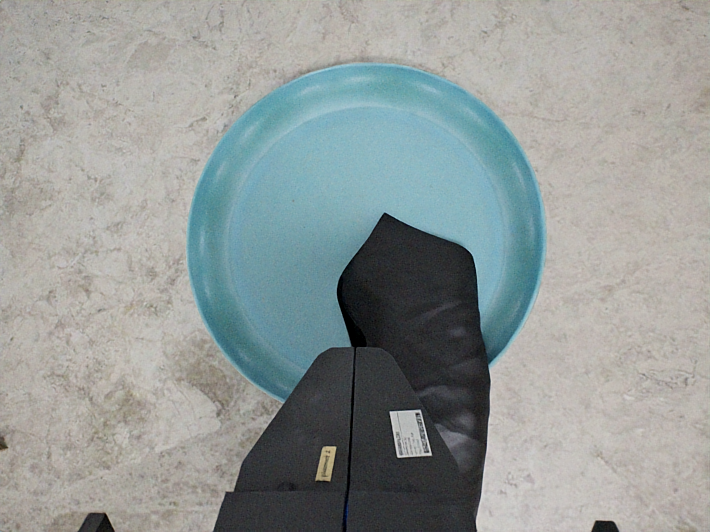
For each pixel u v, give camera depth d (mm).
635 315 295
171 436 329
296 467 140
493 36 330
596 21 320
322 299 318
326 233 323
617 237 302
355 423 155
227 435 324
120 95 367
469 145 315
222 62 357
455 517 119
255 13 358
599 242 304
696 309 291
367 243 301
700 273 293
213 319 309
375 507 121
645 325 294
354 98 328
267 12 357
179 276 342
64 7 384
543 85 321
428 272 291
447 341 270
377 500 123
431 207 315
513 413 299
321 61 346
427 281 288
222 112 353
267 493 126
